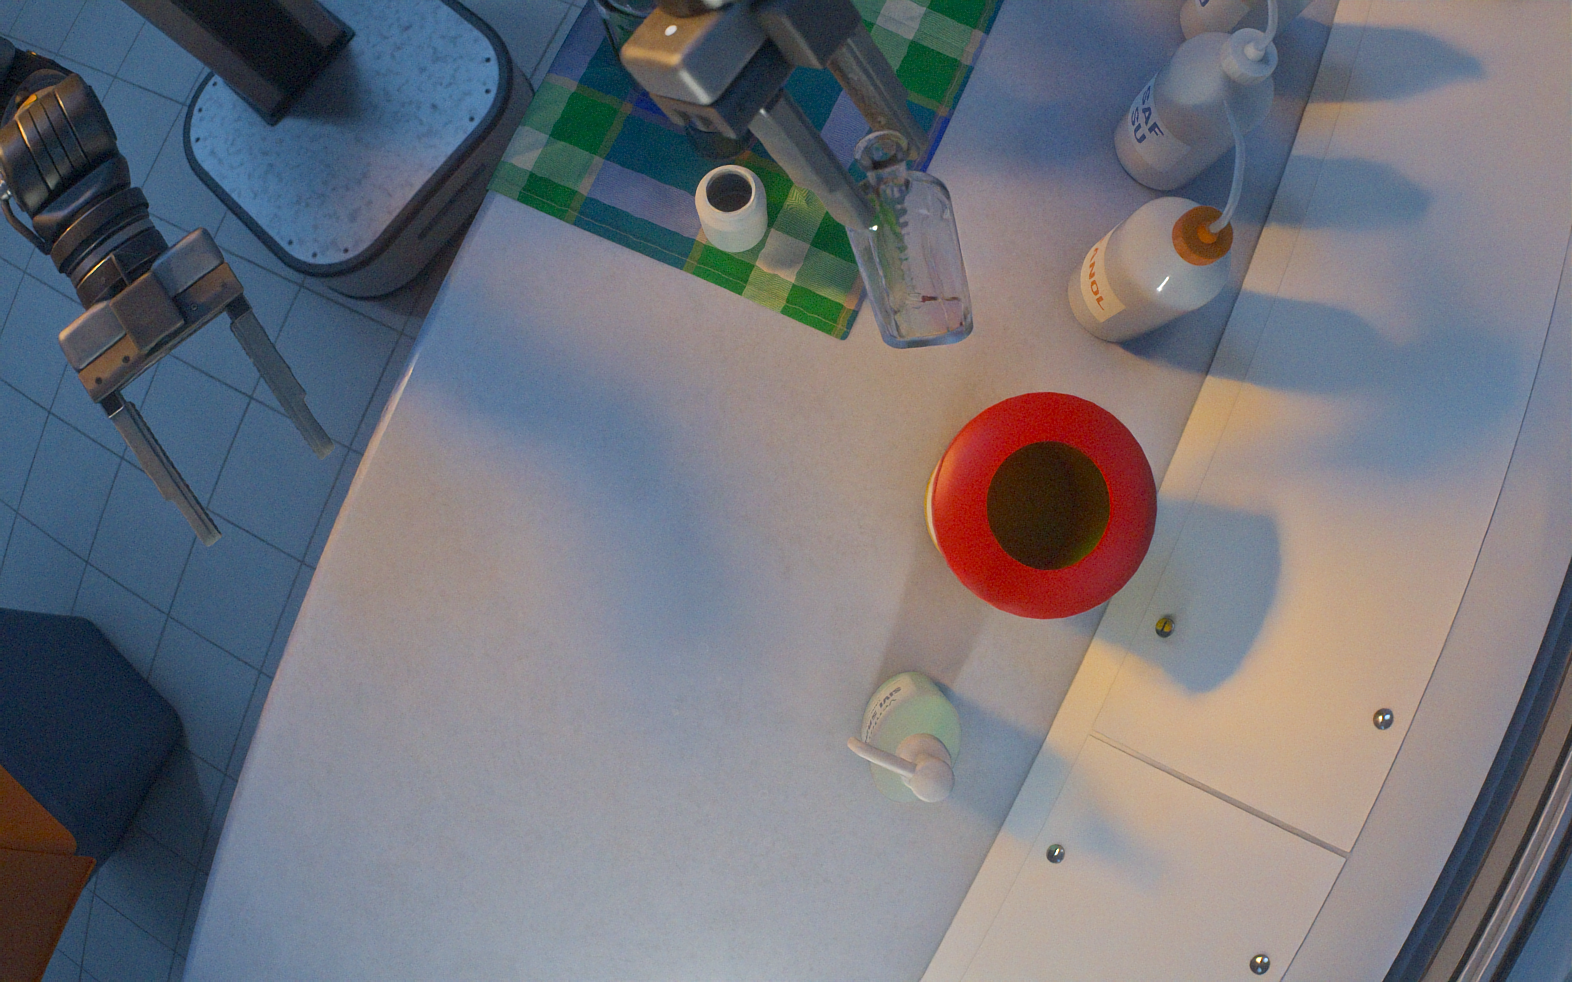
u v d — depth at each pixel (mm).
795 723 818
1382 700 667
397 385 828
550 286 829
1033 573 655
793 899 813
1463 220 719
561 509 823
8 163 504
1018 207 831
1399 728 653
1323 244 789
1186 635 770
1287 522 748
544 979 811
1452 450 684
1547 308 662
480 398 826
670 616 820
